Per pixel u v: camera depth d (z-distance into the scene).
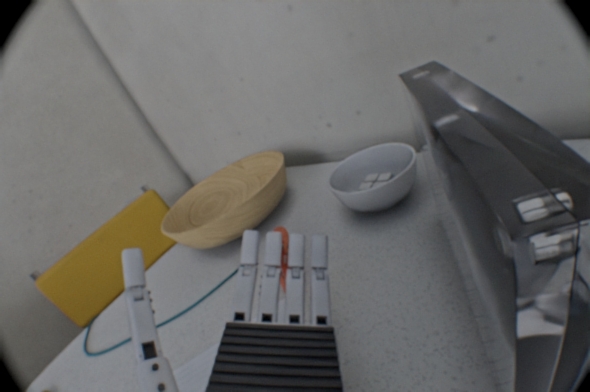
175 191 1.004
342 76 0.438
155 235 0.787
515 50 0.288
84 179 0.804
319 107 0.502
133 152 0.903
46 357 0.718
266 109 0.580
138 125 0.911
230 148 0.749
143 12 0.596
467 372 0.171
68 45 0.750
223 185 0.576
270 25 0.449
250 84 0.561
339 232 0.353
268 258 0.240
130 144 0.895
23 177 0.692
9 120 0.658
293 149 0.611
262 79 0.535
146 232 0.773
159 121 0.884
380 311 0.239
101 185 0.838
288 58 0.472
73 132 0.778
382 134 0.464
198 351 0.295
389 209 0.345
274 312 0.211
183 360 0.293
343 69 0.430
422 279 0.245
